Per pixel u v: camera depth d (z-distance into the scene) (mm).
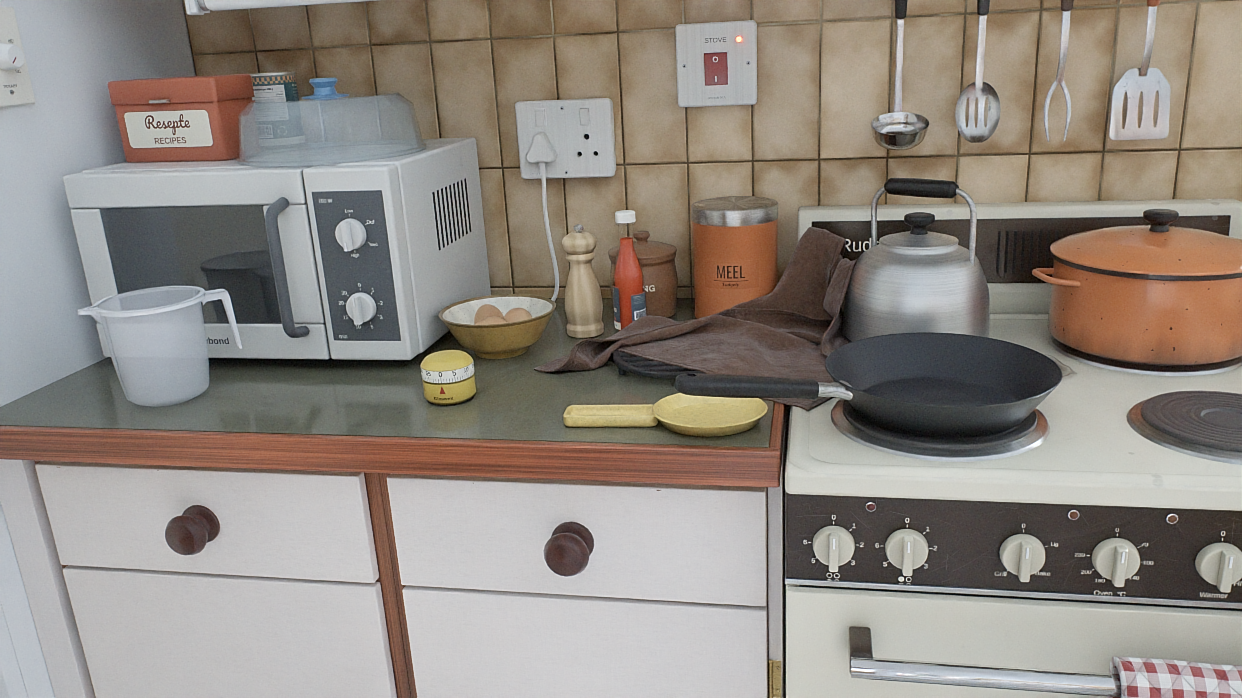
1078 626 932
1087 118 1377
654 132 1494
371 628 1180
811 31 1407
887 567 962
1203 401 1027
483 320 1304
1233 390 1083
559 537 1050
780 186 1485
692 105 1447
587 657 1135
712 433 1013
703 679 1115
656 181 1518
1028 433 979
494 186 1568
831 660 993
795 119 1450
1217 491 871
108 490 1187
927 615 957
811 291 1354
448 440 1048
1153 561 910
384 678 1201
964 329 1209
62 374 1327
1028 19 1351
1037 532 922
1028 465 928
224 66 1588
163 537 1194
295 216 1231
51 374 1308
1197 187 1379
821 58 1418
